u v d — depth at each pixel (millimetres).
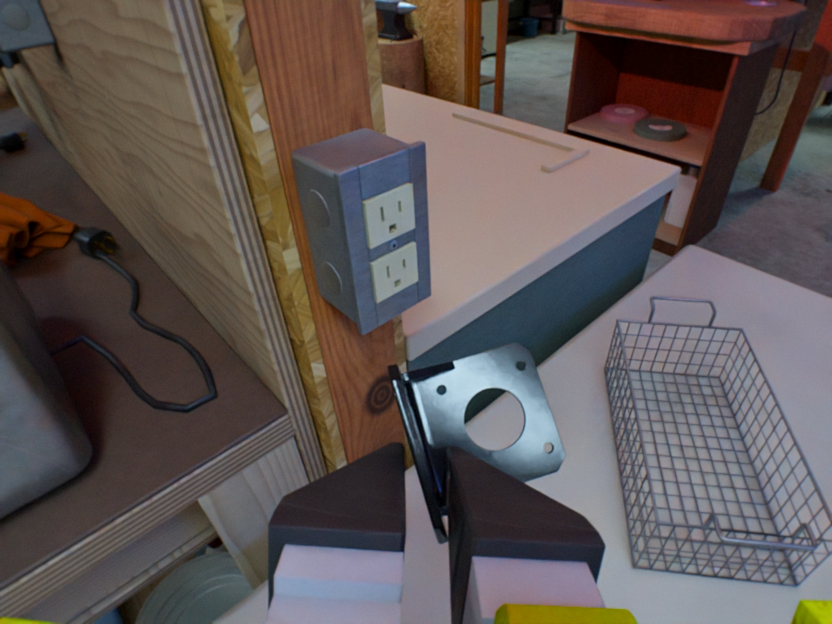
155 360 461
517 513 106
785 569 386
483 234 578
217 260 365
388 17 2927
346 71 286
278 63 257
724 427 495
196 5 239
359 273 289
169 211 415
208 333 489
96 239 595
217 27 242
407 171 279
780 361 565
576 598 87
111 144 483
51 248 634
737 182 2601
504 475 131
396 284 317
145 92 315
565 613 77
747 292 668
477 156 761
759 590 376
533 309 593
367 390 435
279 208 298
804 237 2154
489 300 508
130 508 345
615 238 665
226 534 429
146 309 523
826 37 2070
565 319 671
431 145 804
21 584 311
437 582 393
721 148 1821
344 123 301
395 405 475
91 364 460
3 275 415
